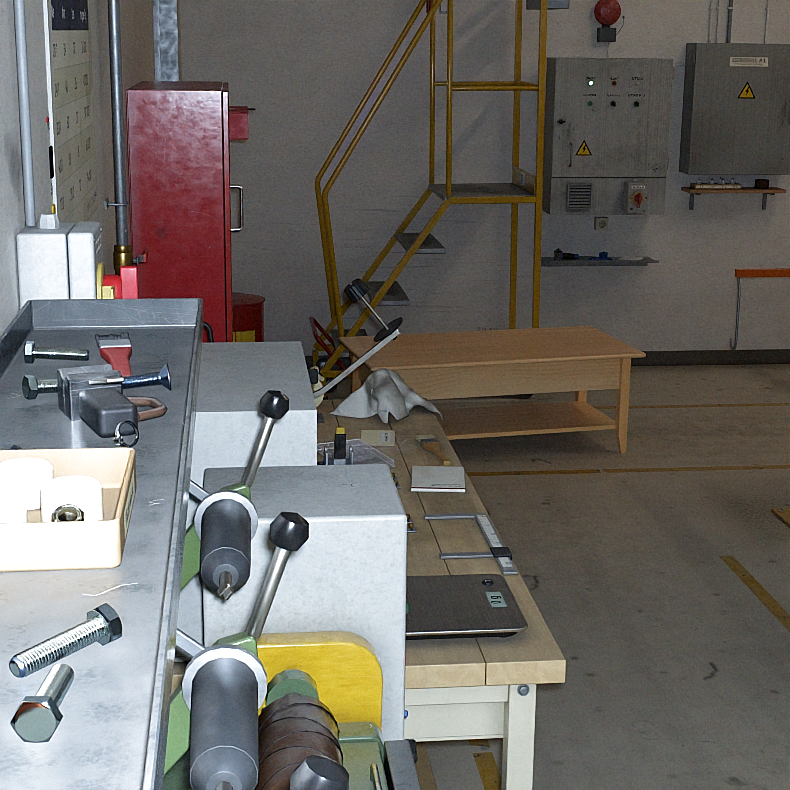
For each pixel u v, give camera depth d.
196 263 3.387
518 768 2.092
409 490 2.763
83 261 1.588
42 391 1.191
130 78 3.441
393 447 3.047
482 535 2.520
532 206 7.422
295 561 1.653
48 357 1.320
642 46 7.279
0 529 0.804
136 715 0.645
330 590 1.667
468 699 2.062
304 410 1.914
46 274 1.588
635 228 7.514
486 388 5.875
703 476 5.786
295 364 2.176
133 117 3.286
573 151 7.152
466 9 7.133
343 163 6.598
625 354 5.925
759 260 7.635
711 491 5.597
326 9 7.057
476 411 6.281
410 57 7.161
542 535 5.084
